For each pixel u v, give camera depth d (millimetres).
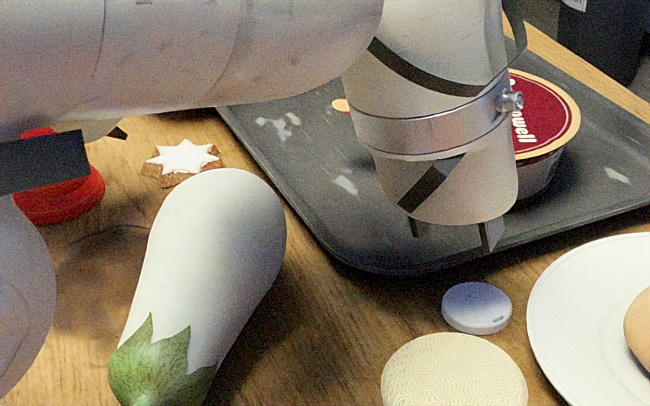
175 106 280
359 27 305
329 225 575
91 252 559
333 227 574
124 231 578
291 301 518
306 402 452
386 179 446
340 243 558
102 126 514
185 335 425
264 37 275
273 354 481
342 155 650
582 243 563
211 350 434
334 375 468
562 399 452
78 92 236
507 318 495
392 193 448
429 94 380
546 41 828
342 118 698
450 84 369
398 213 587
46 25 214
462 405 386
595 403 429
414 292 524
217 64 268
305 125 689
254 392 458
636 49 2740
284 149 658
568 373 446
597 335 482
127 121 704
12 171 222
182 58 255
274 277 490
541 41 828
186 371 416
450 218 435
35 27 212
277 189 619
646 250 531
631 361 467
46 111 235
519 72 646
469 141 397
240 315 458
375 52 370
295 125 689
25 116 230
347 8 296
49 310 257
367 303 516
